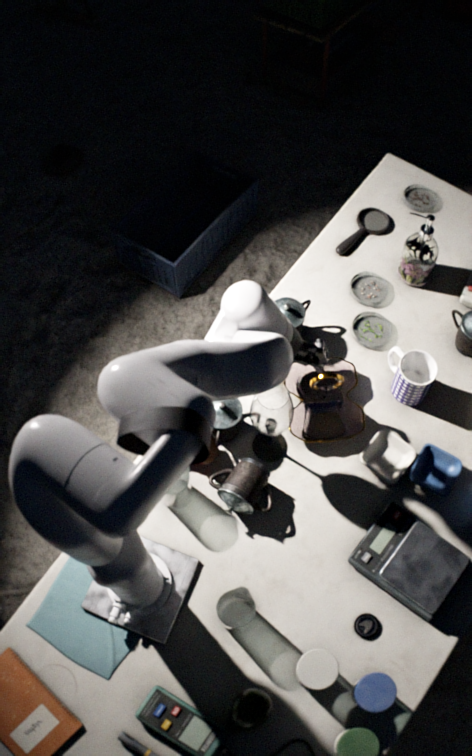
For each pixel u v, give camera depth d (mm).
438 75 3072
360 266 1587
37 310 2431
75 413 2240
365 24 3076
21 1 3515
